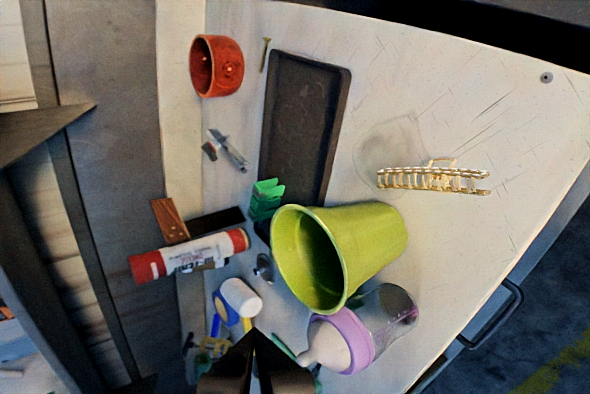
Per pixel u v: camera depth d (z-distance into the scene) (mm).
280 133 489
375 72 330
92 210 723
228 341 926
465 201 287
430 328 353
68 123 503
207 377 145
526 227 248
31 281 515
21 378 592
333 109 388
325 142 414
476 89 254
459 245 302
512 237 259
